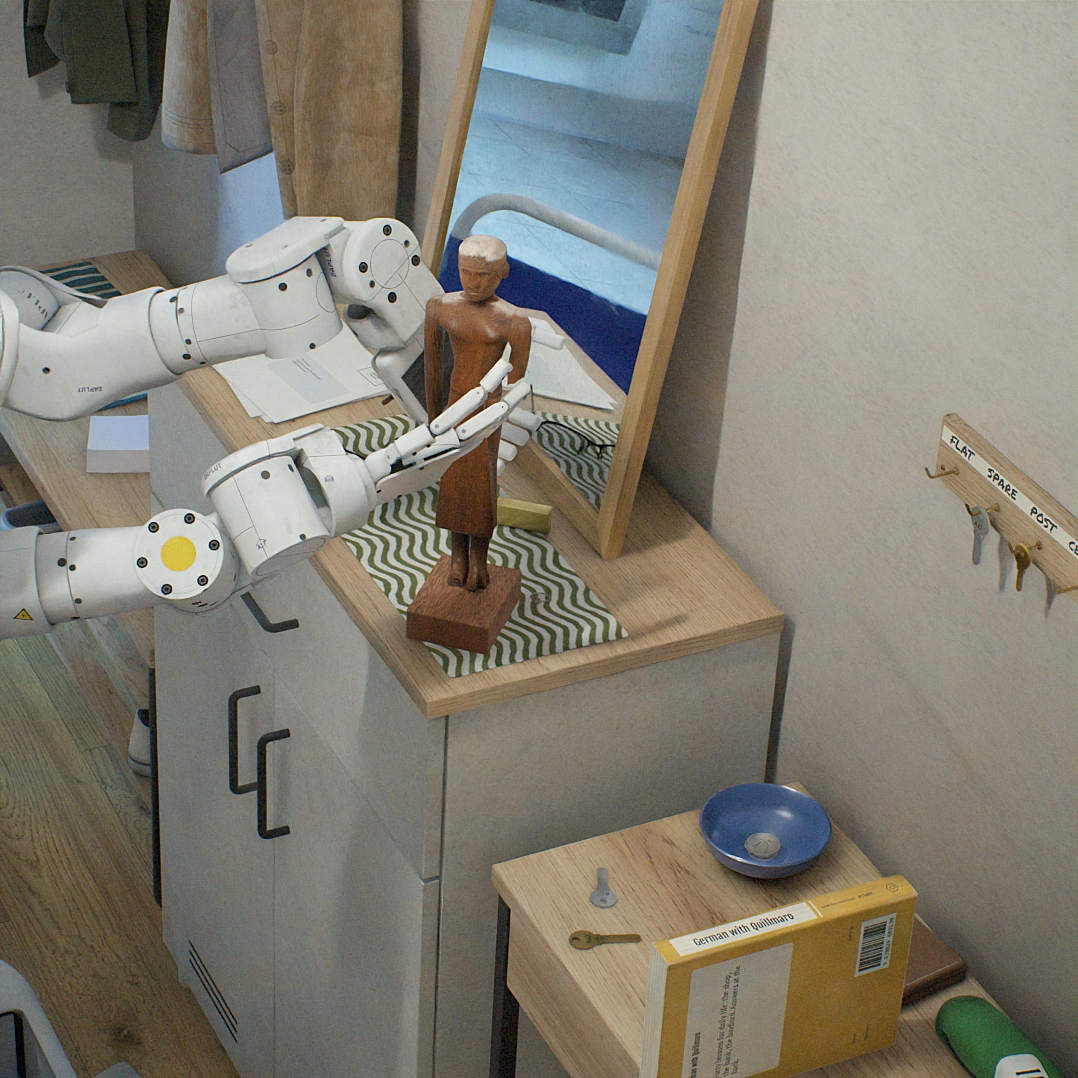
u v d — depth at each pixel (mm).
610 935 2637
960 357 2460
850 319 2611
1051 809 2474
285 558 2484
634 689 2771
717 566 2866
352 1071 3095
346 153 3354
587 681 2738
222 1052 3640
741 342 2805
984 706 2538
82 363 2673
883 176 2512
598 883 2697
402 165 3485
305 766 3029
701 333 2876
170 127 3765
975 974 2646
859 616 2705
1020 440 2403
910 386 2542
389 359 2735
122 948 3793
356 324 2714
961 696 2570
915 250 2490
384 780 2817
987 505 2442
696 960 2370
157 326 2663
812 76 2585
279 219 3912
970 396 2458
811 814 2760
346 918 3008
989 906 2599
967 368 2453
